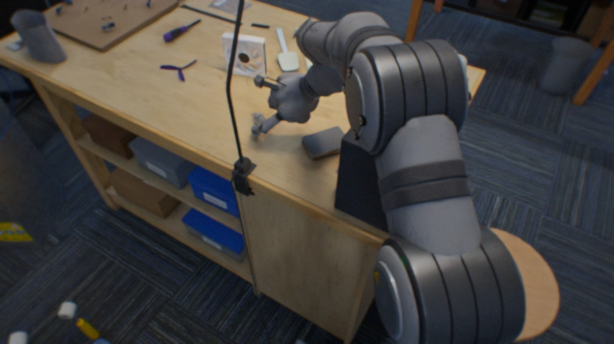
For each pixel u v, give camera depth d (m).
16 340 1.276
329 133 1.002
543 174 2.067
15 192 1.625
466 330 0.317
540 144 2.206
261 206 1.114
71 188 2.012
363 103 0.364
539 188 2.008
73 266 1.735
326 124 1.051
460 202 0.343
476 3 3.068
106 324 1.573
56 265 1.738
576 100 2.398
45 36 1.164
